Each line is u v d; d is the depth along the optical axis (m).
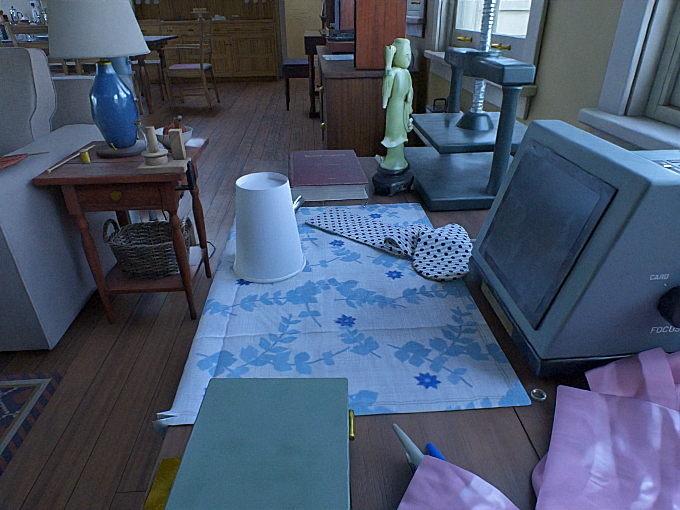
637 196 0.314
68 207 1.489
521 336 0.411
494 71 0.652
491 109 1.455
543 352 0.376
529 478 0.316
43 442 1.257
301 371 0.410
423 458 0.306
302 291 0.525
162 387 1.437
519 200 0.453
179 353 1.578
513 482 0.314
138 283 1.700
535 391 0.385
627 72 0.801
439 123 0.833
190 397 0.383
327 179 0.777
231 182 3.118
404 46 0.699
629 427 0.330
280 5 7.199
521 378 0.402
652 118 0.809
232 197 2.871
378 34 2.101
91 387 1.440
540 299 0.388
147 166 1.408
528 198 0.438
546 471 0.302
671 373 0.349
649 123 0.778
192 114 5.133
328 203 0.763
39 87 1.772
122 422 1.316
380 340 0.447
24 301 1.412
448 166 0.855
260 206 0.506
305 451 0.260
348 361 0.421
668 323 0.366
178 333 1.676
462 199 0.719
